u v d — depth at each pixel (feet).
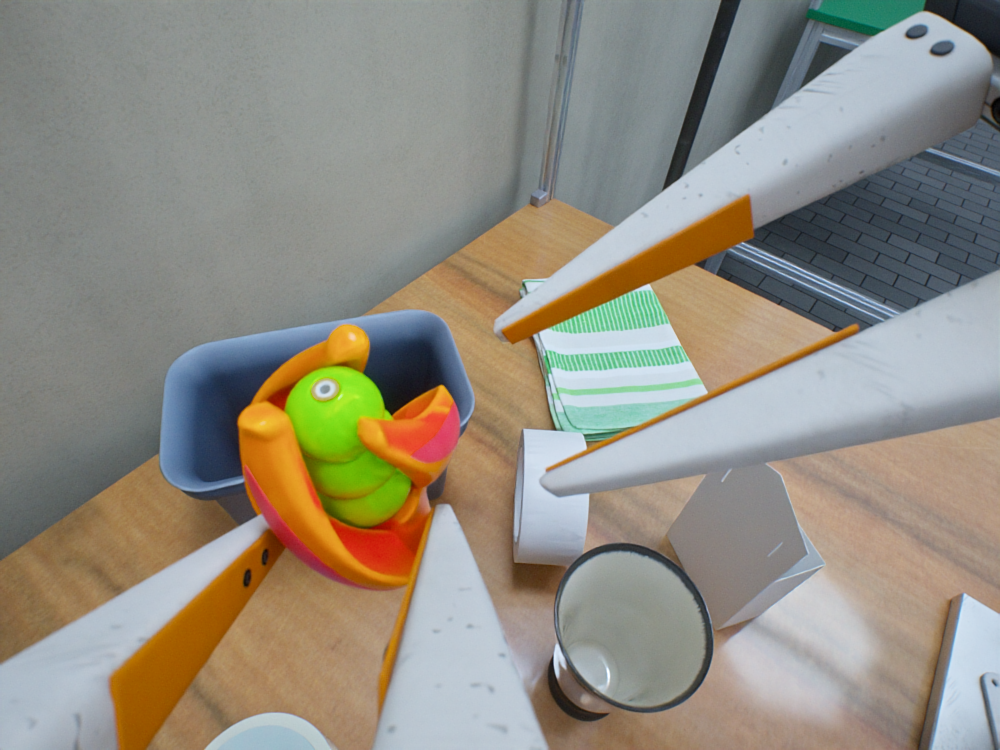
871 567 1.597
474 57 2.119
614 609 1.230
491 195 2.701
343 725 1.259
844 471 1.813
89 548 1.483
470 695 0.224
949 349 0.313
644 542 1.604
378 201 2.123
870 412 0.322
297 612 1.414
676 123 4.101
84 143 1.276
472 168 2.472
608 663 1.337
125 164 1.367
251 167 1.638
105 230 1.411
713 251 0.468
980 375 0.302
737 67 4.506
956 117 0.416
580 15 2.164
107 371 1.617
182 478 1.156
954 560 1.628
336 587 1.462
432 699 0.222
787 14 4.801
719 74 4.267
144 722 0.258
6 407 1.444
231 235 1.704
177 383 1.316
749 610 1.370
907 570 1.598
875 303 5.581
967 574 1.601
